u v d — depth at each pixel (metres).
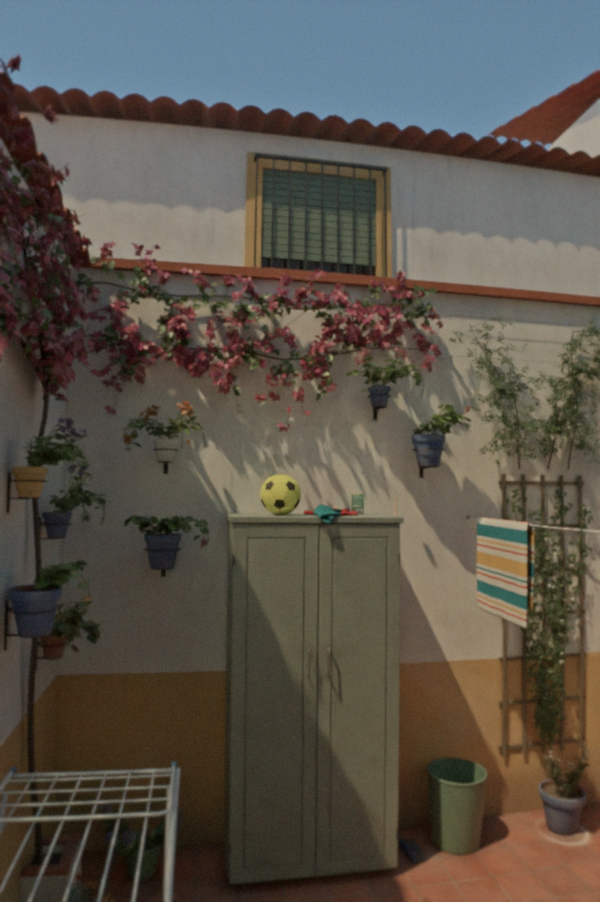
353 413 3.183
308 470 3.118
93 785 2.816
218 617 2.982
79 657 2.852
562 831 2.930
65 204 4.081
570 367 3.386
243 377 3.096
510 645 3.240
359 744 2.635
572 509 3.367
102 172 4.142
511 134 8.642
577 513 3.297
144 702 2.888
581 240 4.777
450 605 3.197
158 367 3.024
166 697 2.908
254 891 2.517
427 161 4.587
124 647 2.892
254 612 2.600
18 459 2.187
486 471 3.291
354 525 2.707
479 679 3.194
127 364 2.923
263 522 2.631
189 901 2.438
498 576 2.861
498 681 3.212
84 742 2.825
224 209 4.275
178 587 2.959
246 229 4.261
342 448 3.158
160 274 2.957
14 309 1.800
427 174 4.578
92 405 2.954
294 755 2.582
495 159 4.985
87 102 4.192
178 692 2.920
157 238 4.175
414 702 3.122
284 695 2.595
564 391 3.295
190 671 2.938
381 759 2.647
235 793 2.526
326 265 4.370
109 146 4.165
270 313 3.064
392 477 3.194
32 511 2.388
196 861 2.729
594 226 4.810
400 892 2.514
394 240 4.486
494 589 2.887
